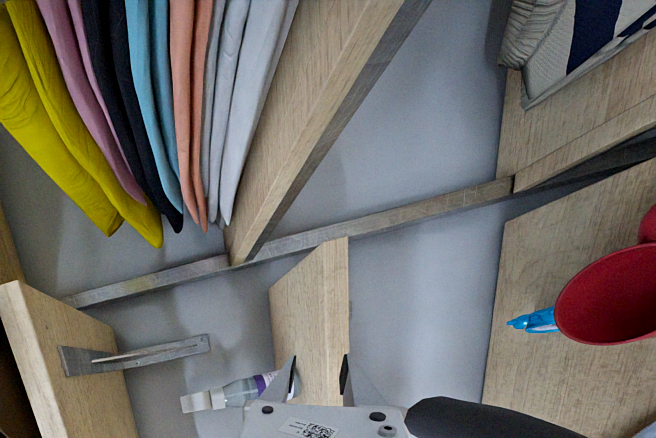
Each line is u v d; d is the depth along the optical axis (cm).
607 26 22.1
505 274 37.1
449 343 41.5
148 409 48.3
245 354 44.3
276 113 18.1
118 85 18.1
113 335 44.2
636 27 21.6
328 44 12.4
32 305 20.2
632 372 28.1
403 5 10.7
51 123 19.8
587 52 23.5
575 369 32.1
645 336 21.5
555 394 34.3
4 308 19.5
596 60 24.0
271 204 23.3
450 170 35.5
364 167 36.1
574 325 26.0
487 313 39.9
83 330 30.3
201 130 22.0
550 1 24.5
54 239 41.5
